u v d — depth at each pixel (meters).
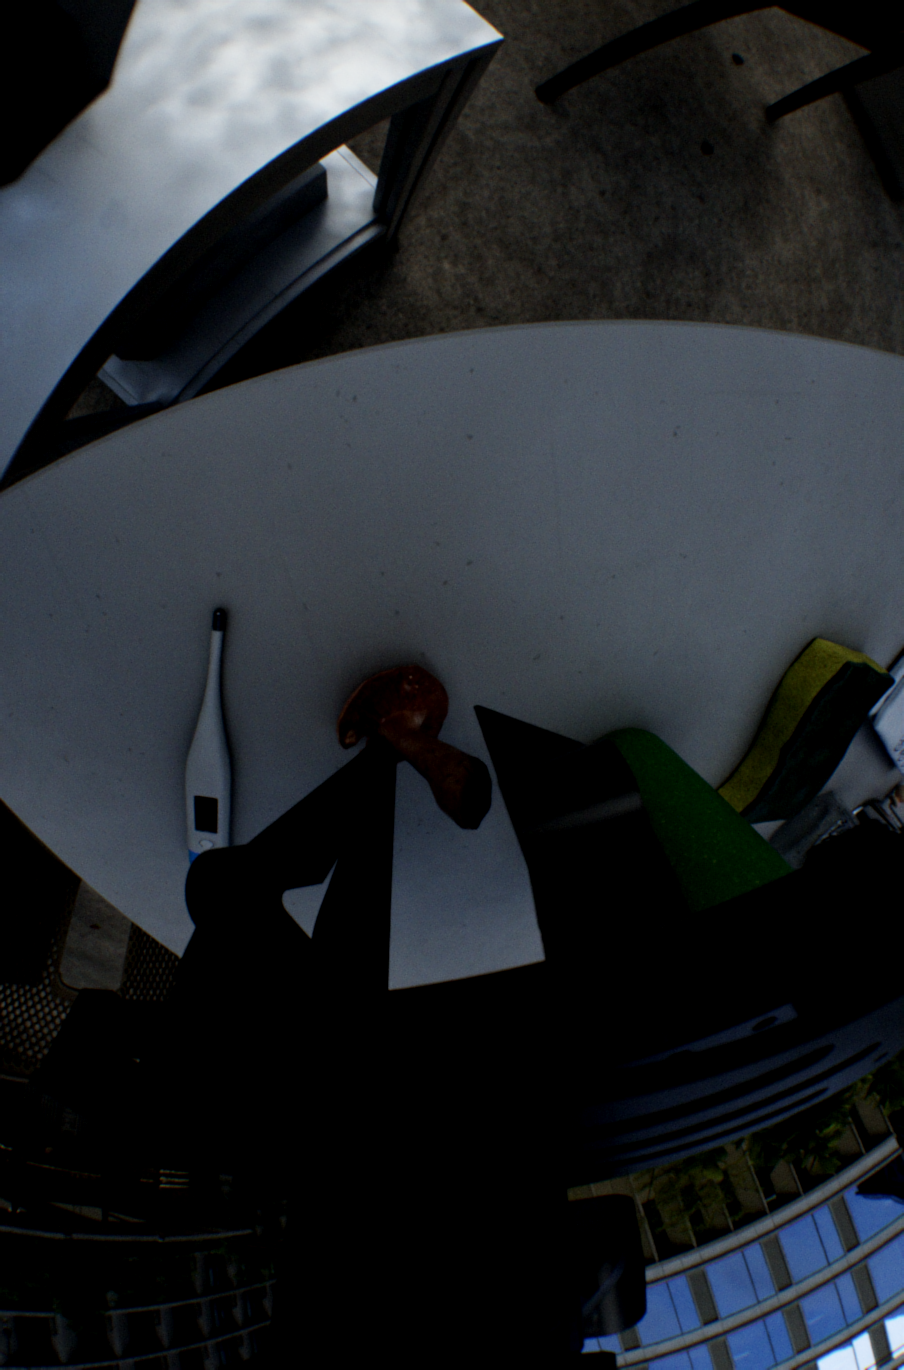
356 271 0.585
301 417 0.106
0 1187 2.742
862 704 0.183
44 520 0.104
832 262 0.576
